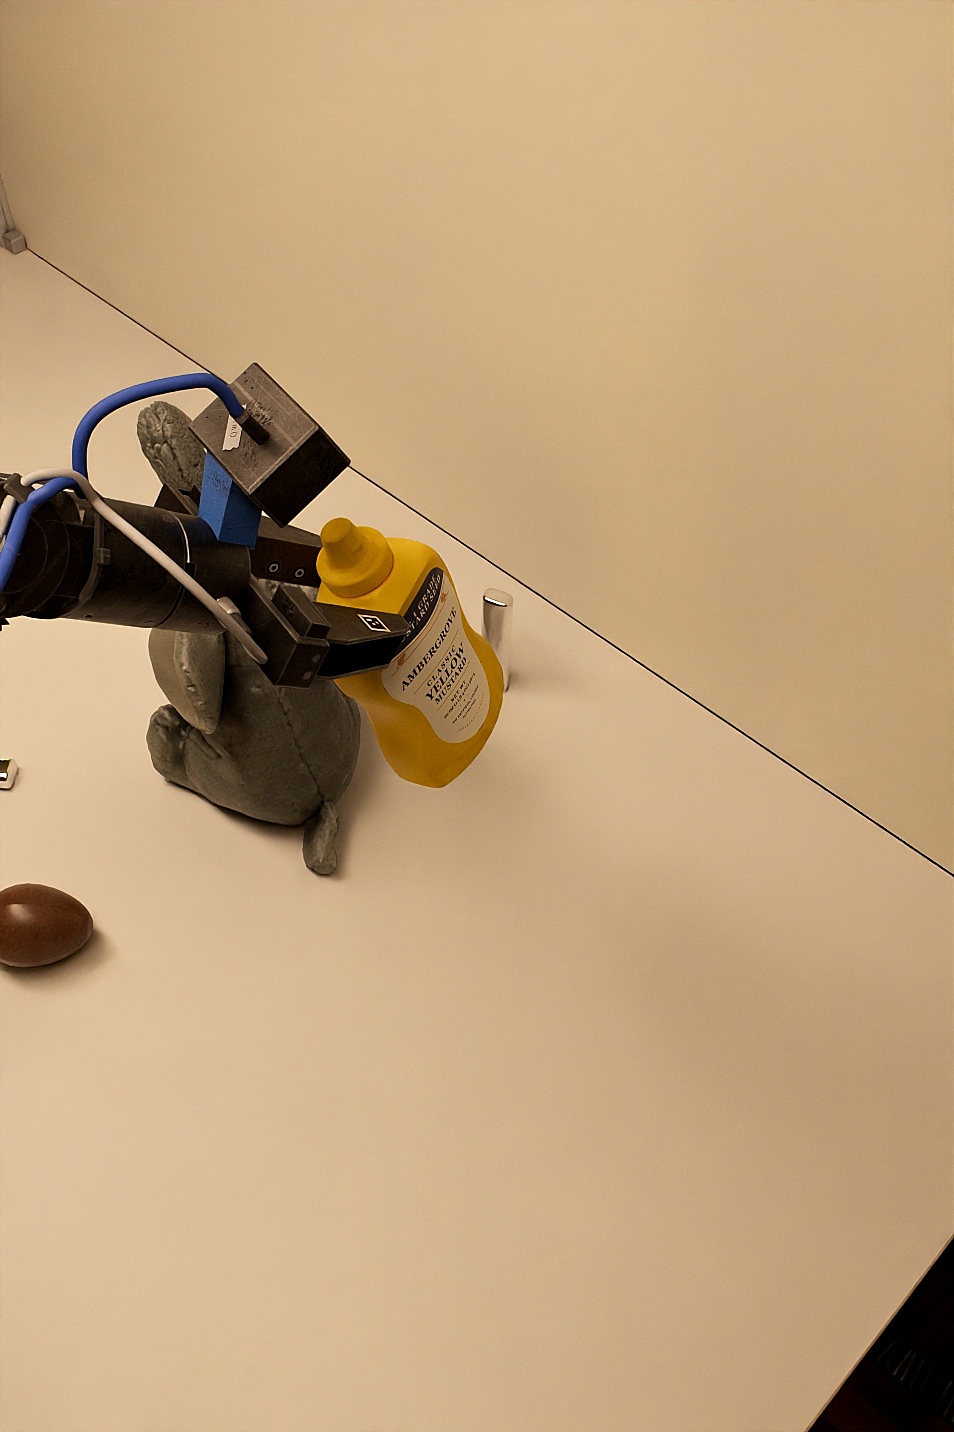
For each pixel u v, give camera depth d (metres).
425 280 1.123
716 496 1.020
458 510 1.274
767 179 0.836
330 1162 0.914
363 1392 0.824
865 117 0.768
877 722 1.030
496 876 1.060
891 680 0.995
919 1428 1.608
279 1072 0.955
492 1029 0.977
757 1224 0.890
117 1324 0.847
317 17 1.042
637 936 1.026
